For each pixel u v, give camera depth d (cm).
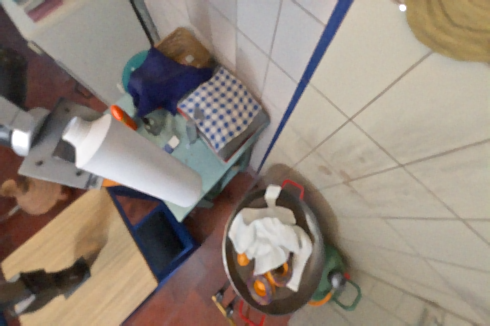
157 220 114.7
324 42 34.7
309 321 105.6
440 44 22.5
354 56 32.4
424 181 36.9
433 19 21.6
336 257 91.9
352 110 39.7
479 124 25.1
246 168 149.7
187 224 137.9
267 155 100.2
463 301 50.6
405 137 34.3
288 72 47.7
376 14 26.4
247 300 58.5
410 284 67.4
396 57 27.7
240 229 61.9
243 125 63.5
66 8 82.0
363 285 92.3
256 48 51.8
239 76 69.8
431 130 30.2
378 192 49.7
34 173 23.4
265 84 59.5
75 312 56.2
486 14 18.6
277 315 56.8
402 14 24.3
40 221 138.5
